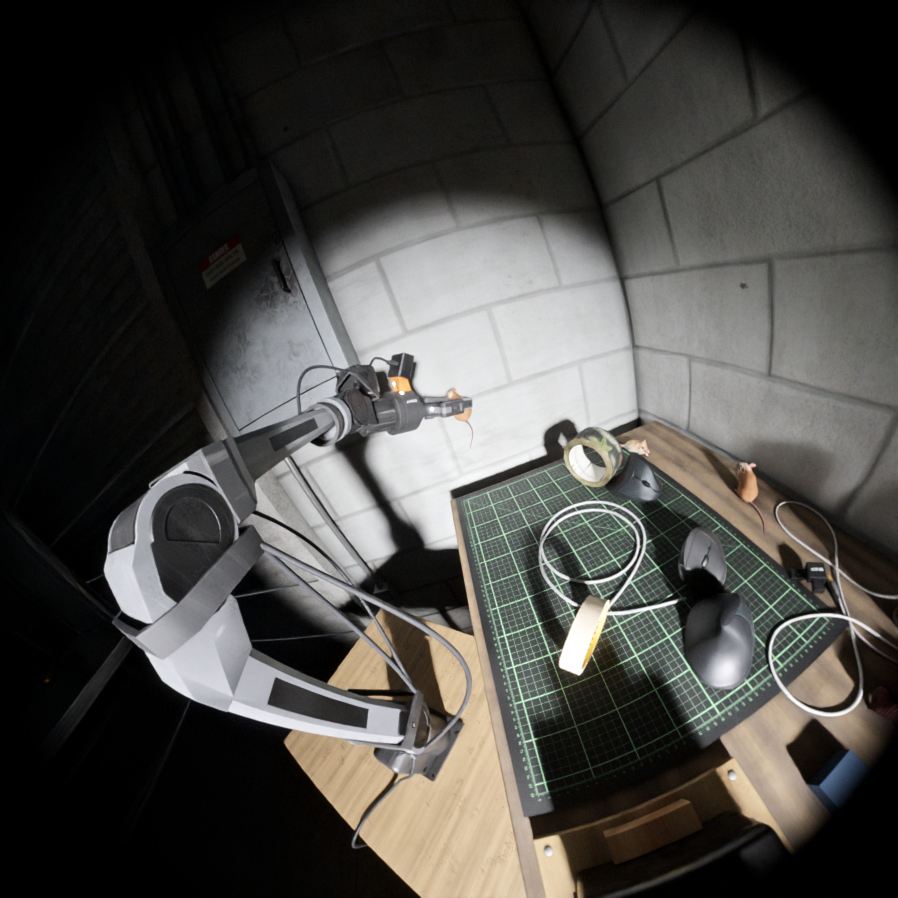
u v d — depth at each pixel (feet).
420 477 2.456
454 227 1.566
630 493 1.452
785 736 0.267
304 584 0.476
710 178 0.642
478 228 1.580
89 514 1.924
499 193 1.449
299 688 0.404
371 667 1.258
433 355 2.000
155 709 2.800
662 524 1.219
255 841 1.154
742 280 0.813
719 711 0.433
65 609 2.059
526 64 0.848
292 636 3.208
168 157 0.792
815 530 0.655
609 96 0.734
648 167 0.906
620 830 0.272
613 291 1.864
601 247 1.679
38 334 0.942
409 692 0.732
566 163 1.316
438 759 0.739
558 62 0.766
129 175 0.682
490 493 2.070
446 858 0.384
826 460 0.650
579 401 2.298
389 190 1.365
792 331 0.665
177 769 1.795
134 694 3.084
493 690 0.868
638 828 0.257
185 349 1.398
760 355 0.902
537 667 0.890
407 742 0.543
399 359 1.393
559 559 1.338
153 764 1.453
